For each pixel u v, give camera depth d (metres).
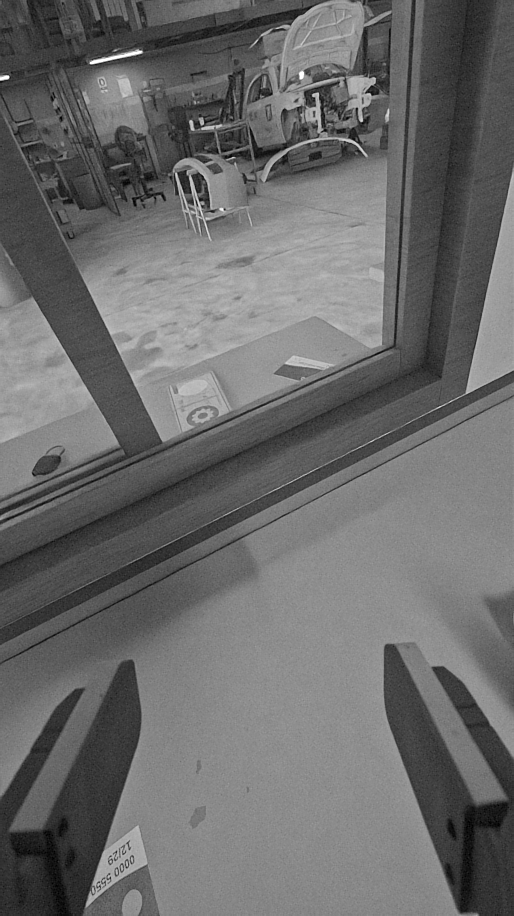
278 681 0.305
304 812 0.248
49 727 0.079
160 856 0.246
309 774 0.261
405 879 0.221
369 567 0.359
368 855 0.230
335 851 0.234
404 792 0.247
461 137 0.287
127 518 0.350
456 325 0.374
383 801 0.245
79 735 0.072
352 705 0.285
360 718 0.278
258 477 0.373
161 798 0.266
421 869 0.222
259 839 0.243
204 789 0.266
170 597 0.374
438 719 0.071
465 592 0.328
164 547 0.371
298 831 0.243
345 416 0.396
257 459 0.374
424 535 0.372
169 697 0.311
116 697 0.083
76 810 0.064
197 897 0.230
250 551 0.395
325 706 0.287
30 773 0.070
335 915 0.216
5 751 0.305
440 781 0.065
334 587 0.352
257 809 0.253
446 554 0.355
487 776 0.061
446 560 0.351
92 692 0.082
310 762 0.266
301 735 0.277
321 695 0.293
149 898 0.233
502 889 0.050
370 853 0.230
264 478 0.378
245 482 0.369
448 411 0.450
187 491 0.361
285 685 0.302
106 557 0.346
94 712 0.077
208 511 0.370
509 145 0.288
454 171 0.302
